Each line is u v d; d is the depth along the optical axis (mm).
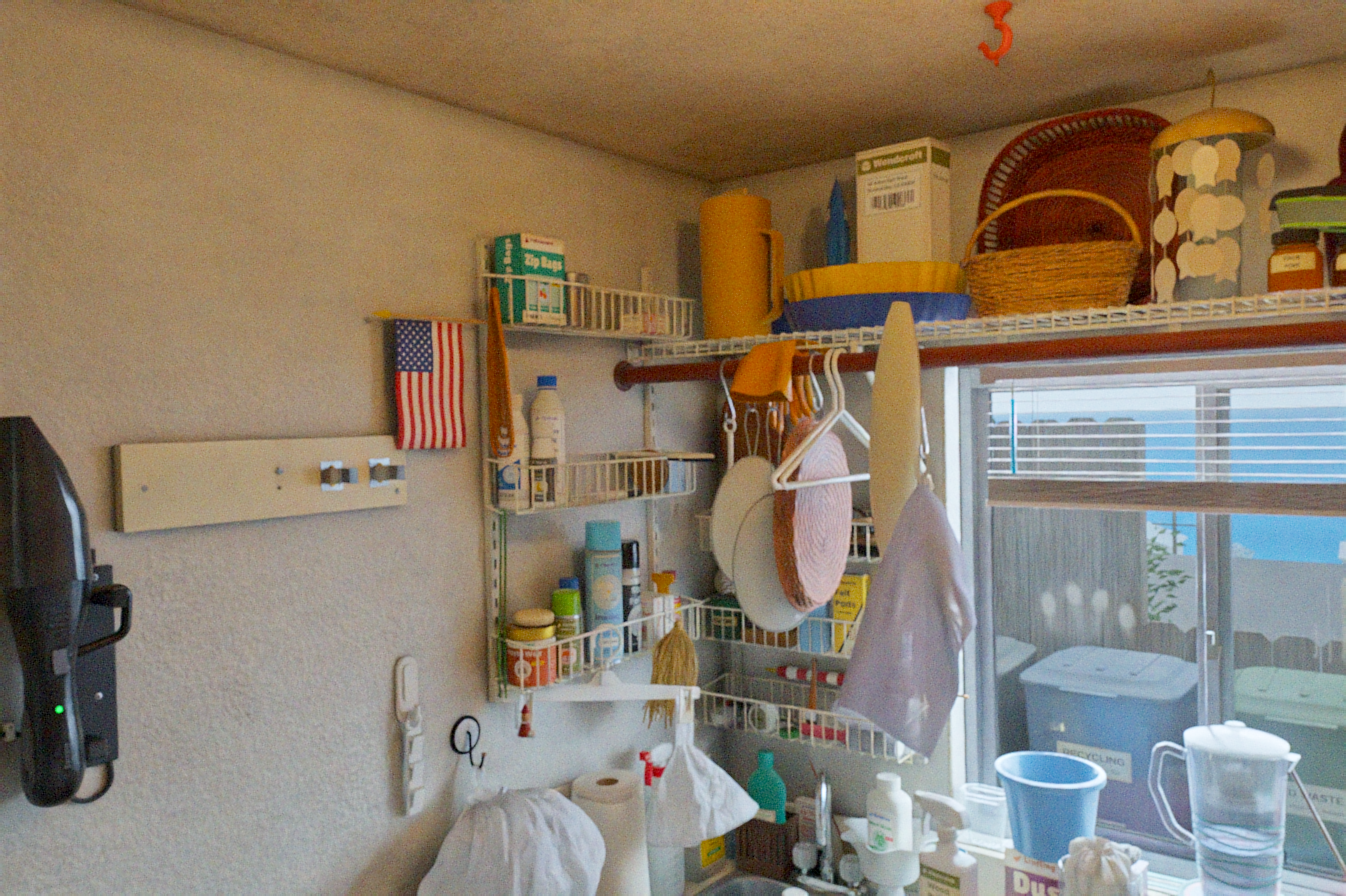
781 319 1985
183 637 1295
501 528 1667
